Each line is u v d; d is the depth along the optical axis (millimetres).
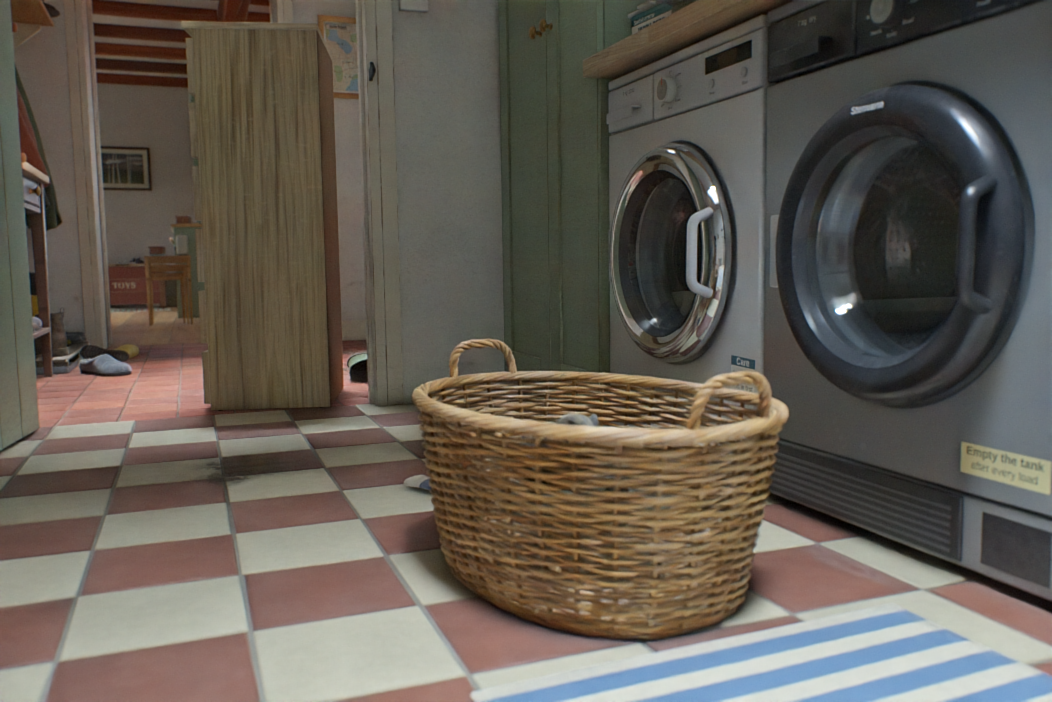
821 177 1350
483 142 2735
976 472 1142
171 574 1235
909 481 1249
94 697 884
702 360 1744
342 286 5013
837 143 1297
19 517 1530
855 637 985
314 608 1105
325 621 1065
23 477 1825
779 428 1038
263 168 2578
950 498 1181
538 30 2408
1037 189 1041
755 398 1144
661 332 1831
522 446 991
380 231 2630
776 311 1516
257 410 2634
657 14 1954
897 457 1270
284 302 2622
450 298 2741
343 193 4968
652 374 1936
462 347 1393
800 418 1470
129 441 2203
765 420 986
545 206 2422
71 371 3712
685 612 993
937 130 1115
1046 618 1043
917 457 1235
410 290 2693
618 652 968
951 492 1185
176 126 9743
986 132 1077
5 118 2161
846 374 1293
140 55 8004
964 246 1034
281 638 1018
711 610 1016
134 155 9607
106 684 911
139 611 1103
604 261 2114
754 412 1159
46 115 4409
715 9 1546
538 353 2546
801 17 1413
